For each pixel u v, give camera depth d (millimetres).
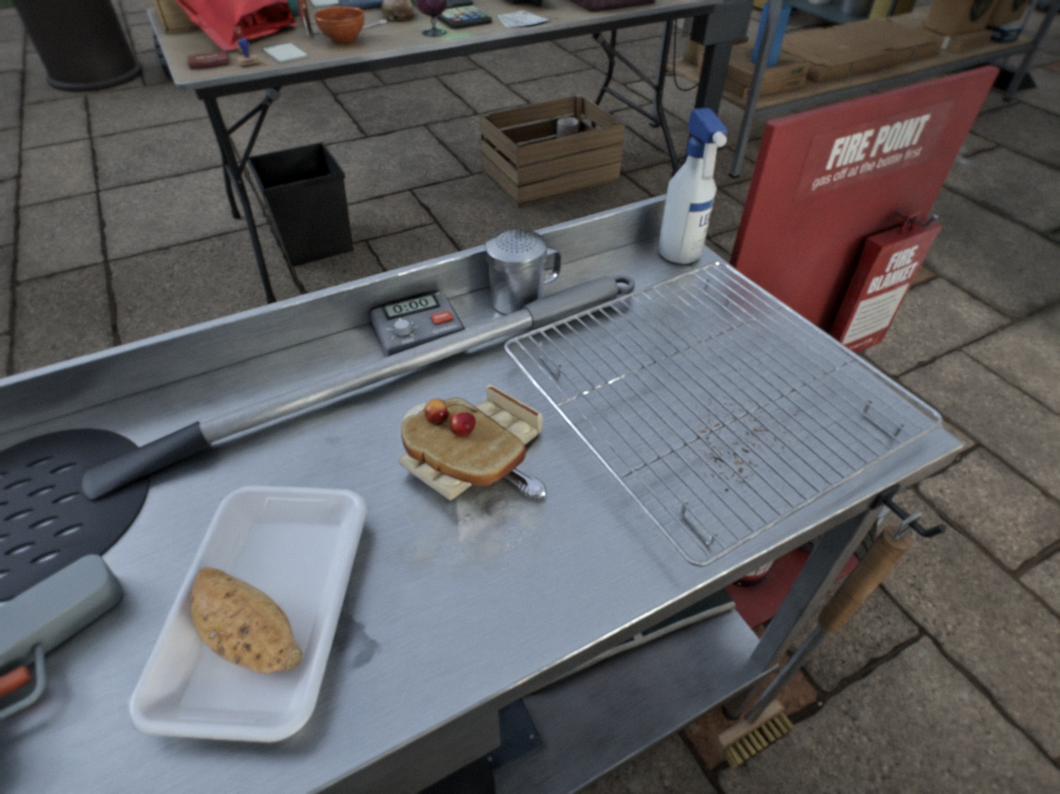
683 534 608
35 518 613
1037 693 1335
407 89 3606
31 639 506
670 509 628
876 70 3006
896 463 670
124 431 695
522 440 669
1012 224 2631
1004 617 1450
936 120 1007
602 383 714
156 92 3556
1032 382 1983
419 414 663
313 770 468
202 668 516
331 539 599
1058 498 1681
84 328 2139
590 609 556
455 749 552
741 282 891
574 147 2637
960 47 3164
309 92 3569
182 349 727
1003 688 1342
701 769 1236
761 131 3243
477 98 3520
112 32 3518
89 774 465
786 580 1490
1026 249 2502
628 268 913
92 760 472
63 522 610
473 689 508
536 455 674
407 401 728
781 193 943
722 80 2592
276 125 3263
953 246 2515
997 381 1985
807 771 1232
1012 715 1306
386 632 540
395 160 3000
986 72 991
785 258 1053
